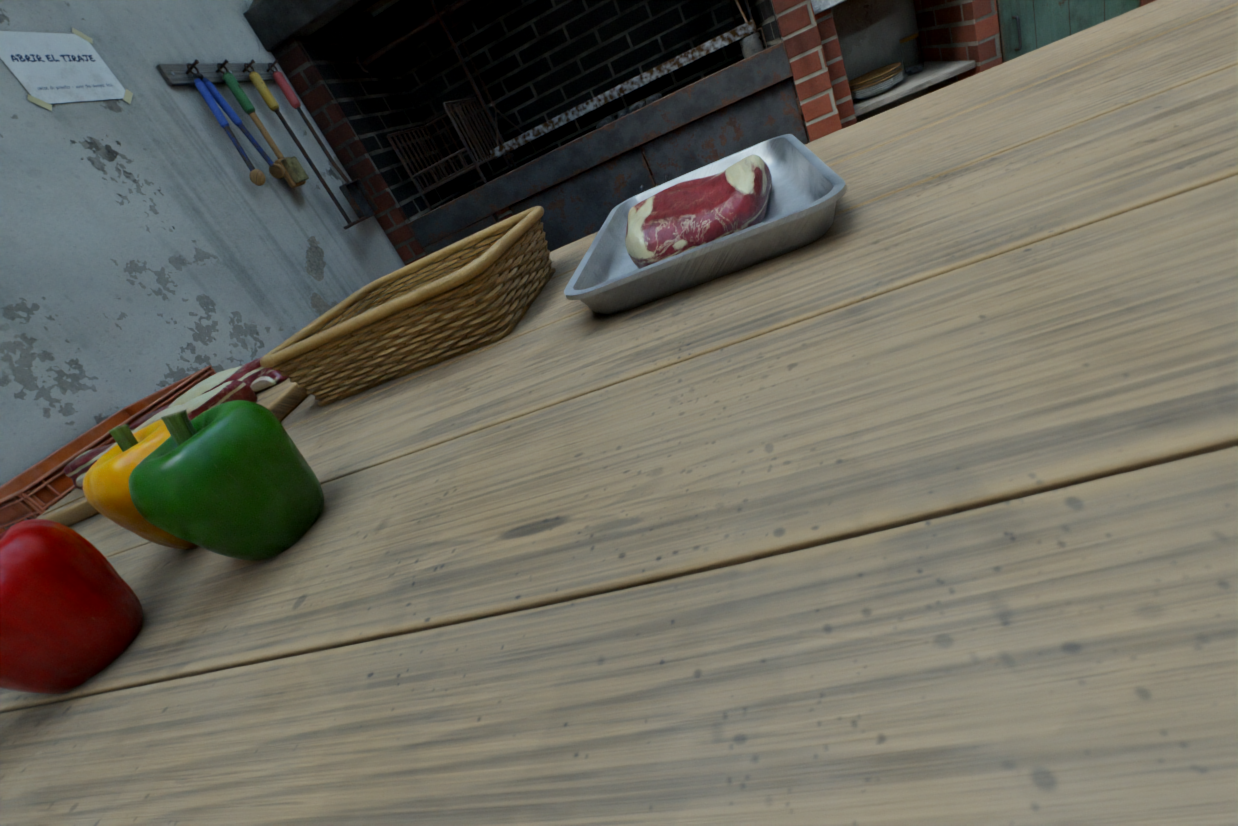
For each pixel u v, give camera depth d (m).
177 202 1.502
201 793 0.184
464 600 0.213
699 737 0.132
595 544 0.208
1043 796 0.096
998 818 0.096
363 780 0.161
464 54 2.592
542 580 0.204
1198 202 0.224
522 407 0.345
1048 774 0.098
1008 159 0.349
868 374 0.224
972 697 0.114
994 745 0.106
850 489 0.177
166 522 0.276
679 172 2.150
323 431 0.491
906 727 0.115
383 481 0.341
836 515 0.171
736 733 0.129
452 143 2.816
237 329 1.566
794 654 0.139
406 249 2.407
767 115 2.012
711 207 0.417
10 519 0.829
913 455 0.178
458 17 2.511
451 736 0.162
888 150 0.478
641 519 0.209
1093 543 0.129
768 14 1.937
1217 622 0.106
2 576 0.254
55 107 1.269
